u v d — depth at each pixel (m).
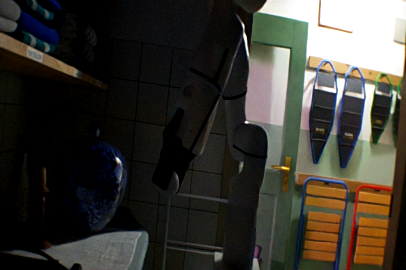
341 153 3.242
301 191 3.275
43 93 1.665
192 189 1.892
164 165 0.700
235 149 1.130
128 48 1.849
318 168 3.276
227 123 1.136
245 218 1.107
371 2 3.251
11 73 1.443
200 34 1.866
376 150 3.303
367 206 3.238
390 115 3.299
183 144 0.686
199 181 1.892
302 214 3.209
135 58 1.853
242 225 1.107
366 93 3.278
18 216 1.379
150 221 1.886
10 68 1.210
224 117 1.888
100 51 1.841
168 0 1.851
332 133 3.272
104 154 1.290
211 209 1.901
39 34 0.990
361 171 3.301
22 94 1.579
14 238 1.215
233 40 0.713
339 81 3.259
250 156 1.093
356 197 3.235
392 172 3.320
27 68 1.116
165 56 1.861
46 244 1.116
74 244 1.203
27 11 0.948
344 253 3.320
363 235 3.234
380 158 3.308
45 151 1.843
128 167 1.870
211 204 1.900
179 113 0.693
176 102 0.696
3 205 1.472
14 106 1.507
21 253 1.037
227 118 1.131
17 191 1.376
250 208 1.109
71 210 1.270
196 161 1.888
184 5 1.856
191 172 1.889
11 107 1.477
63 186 1.257
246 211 1.106
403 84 2.025
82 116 1.848
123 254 1.200
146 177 1.877
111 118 1.857
